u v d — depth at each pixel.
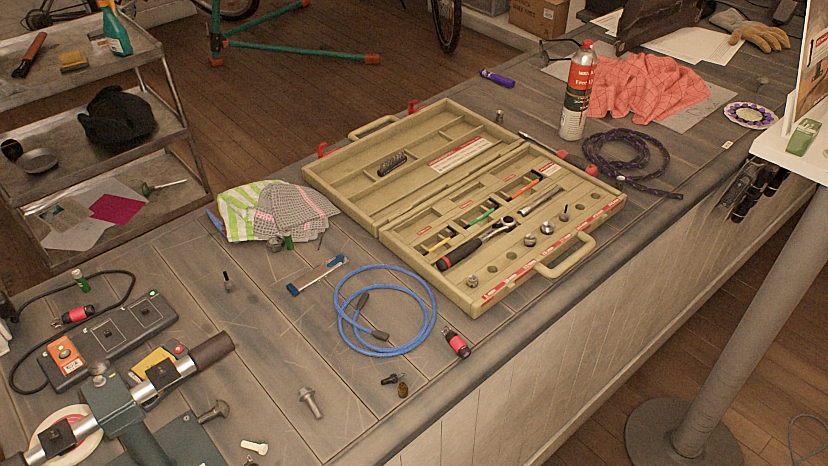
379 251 1.126
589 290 1.069
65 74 1.875
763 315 1.256
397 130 1.402
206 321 1.010
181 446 0.836
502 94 1.547
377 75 3.450
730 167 1.300
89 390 0.690
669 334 1.989
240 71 3.524
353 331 0.987
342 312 0.998
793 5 1.748
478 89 1.569
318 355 0.953
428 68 3.499
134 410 0.689
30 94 1.772
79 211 2.358
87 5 3.448
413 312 1.014
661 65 1.579
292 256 1.121
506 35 3.676
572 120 1.342
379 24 3.973
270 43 3.796
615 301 1.374
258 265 1.105
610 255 1.104
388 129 1.379
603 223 1.170
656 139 1.359
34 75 1.875
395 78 3.418
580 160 1.275
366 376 0.921
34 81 1.845
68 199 2.418
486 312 1.010
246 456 0.825
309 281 1.058
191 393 0.906
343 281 1.064
